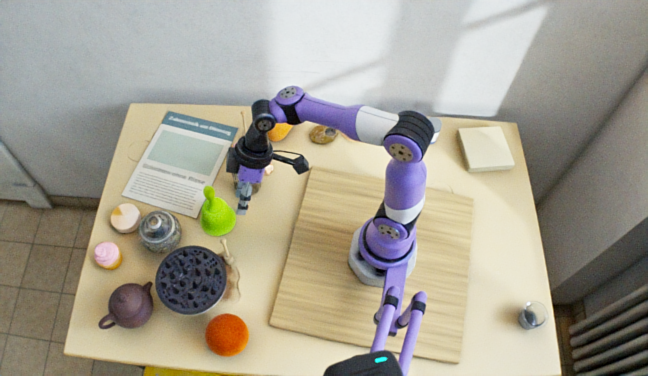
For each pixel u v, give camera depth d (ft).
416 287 3.394
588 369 4.835
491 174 3.979
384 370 1.646
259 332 3.232
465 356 3.186
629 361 3.929
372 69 3.987
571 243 4.992
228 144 4.015
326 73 4.051
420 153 2.199
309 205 3.706
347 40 3.716
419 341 3.190
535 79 3.962
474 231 3.695
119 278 3.378
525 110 4.331
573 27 3.419
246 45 3.793
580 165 4.888
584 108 4.241
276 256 3.531
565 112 4.313
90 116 4.634
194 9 3.470
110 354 3.085
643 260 4.511
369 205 3.726
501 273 3.517
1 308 5.543
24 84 4.194
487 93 4.164
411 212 2.645
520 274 3.516
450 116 4.475
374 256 3.152
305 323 3.232
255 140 2.570
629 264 4.653
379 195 3.776
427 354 3.144
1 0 3.298
